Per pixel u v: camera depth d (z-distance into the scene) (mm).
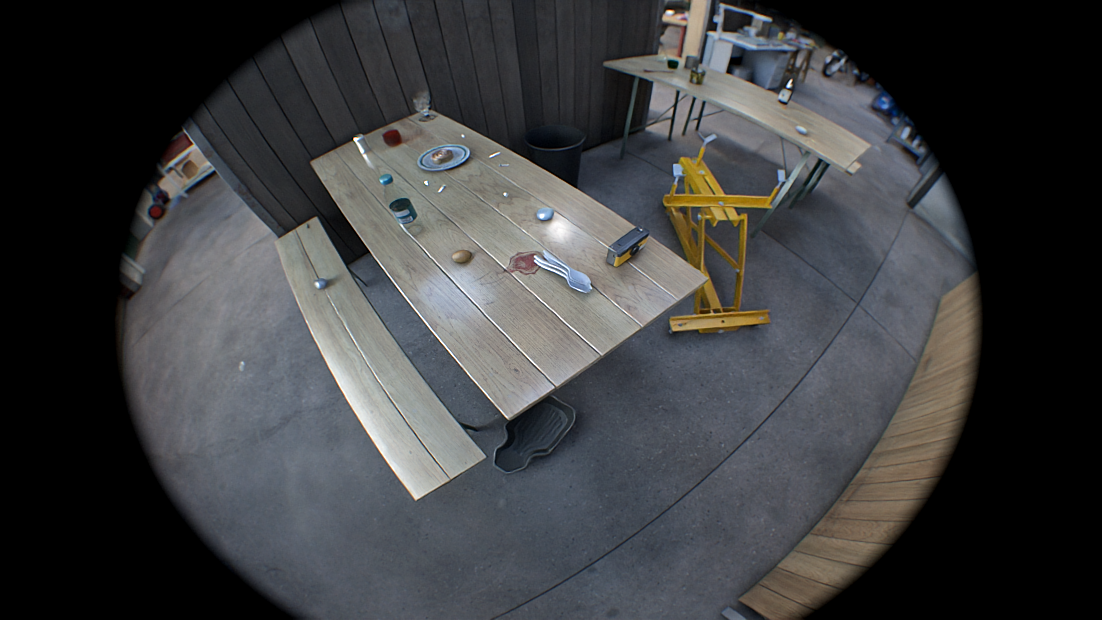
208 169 2614
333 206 1496
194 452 1282
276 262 1915
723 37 2402
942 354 1168
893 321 1537
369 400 991
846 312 1582
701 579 1019
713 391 1419
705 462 1269
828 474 1180
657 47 1733
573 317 775
